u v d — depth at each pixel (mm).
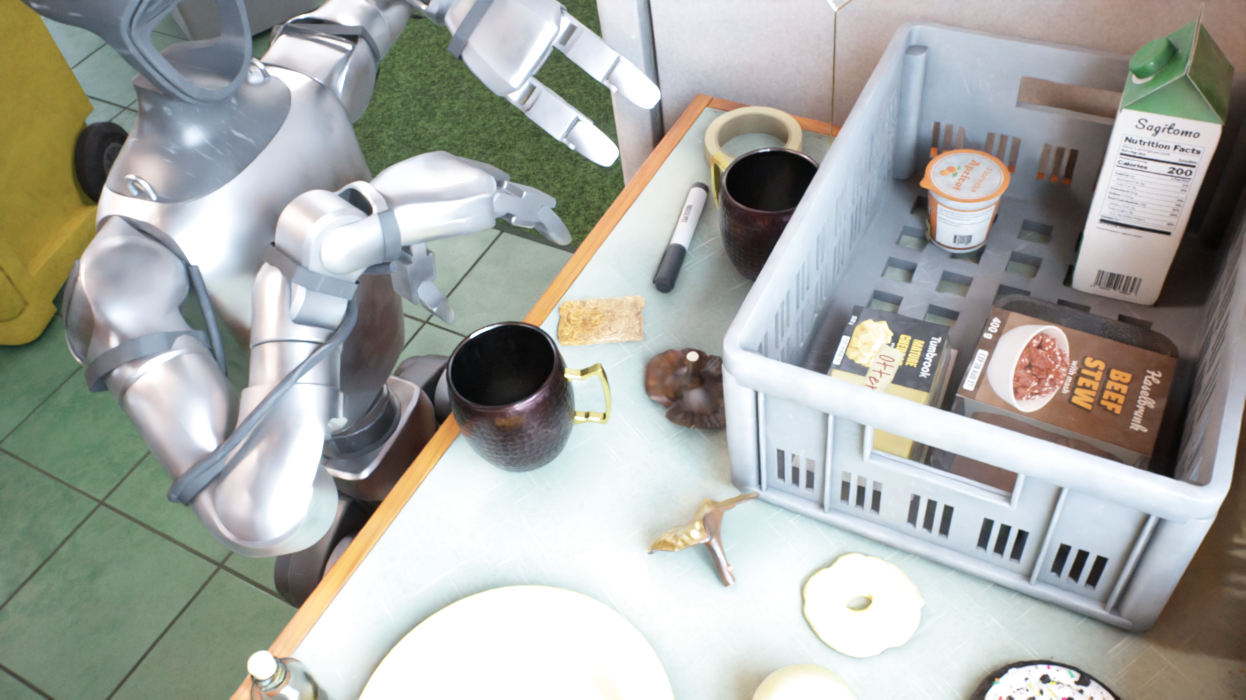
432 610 770
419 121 2675
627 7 1153
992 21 958
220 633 1791
